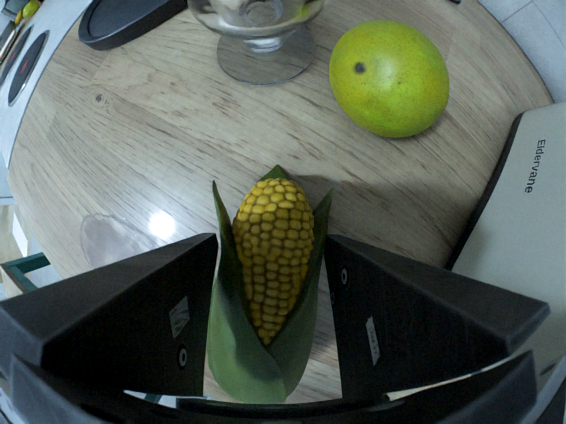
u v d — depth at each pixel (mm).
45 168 142
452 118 137
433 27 129
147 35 133
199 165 142
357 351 58
